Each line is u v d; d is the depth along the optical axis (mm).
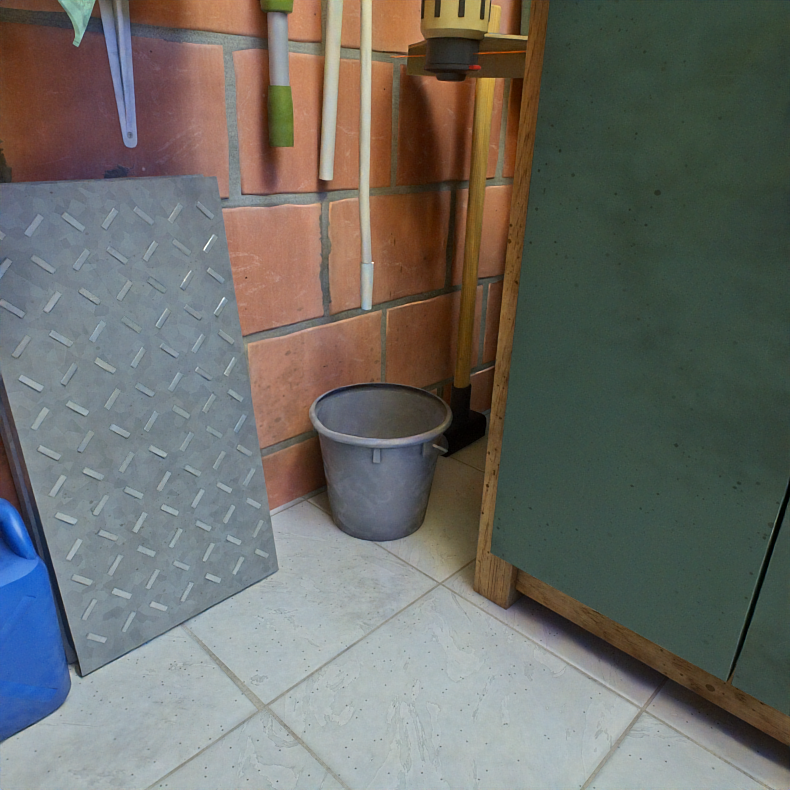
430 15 881
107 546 789
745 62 535
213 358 855
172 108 808
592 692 798
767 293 569
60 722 735
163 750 707
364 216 952
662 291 632
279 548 1038
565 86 645
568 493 772
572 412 739
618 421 702
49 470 729
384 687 794
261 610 909
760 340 583
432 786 680
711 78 555
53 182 714
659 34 574
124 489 793
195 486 863
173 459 835
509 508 843
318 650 845
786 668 646
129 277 763
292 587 955
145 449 806
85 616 779
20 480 734
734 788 688
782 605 632
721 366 613
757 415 602
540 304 731
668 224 612
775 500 611
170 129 814
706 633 696
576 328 707
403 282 1208
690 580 693
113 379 766
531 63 682
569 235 684
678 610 712
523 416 788
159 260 785
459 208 1262
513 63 1012
